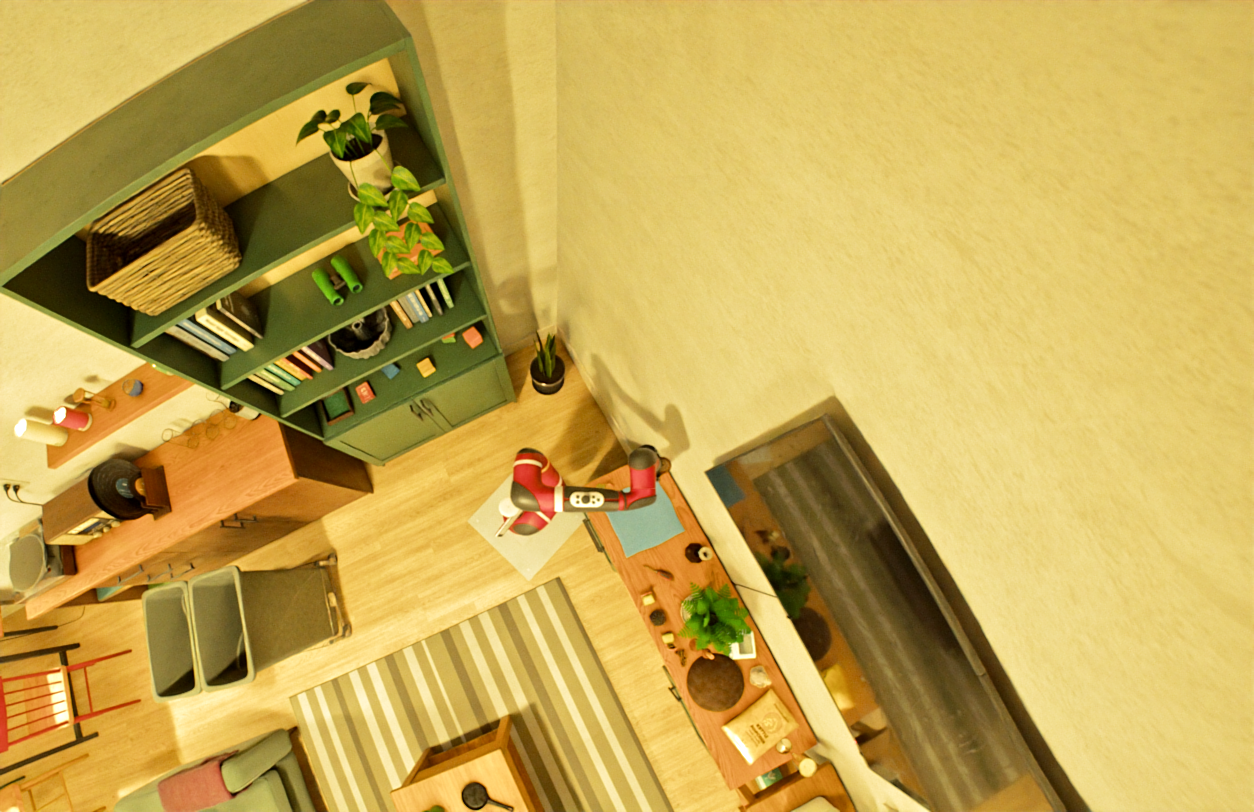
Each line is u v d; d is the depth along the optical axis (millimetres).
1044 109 303
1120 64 261
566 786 1993
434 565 2356
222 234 874
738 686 1530
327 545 2459
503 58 997
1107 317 325
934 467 596
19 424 1207
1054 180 319
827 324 683
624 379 1854
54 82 628
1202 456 304
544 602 2234
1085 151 293
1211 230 258
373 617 2323
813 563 943
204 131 626
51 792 2257
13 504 1638
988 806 644
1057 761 543
